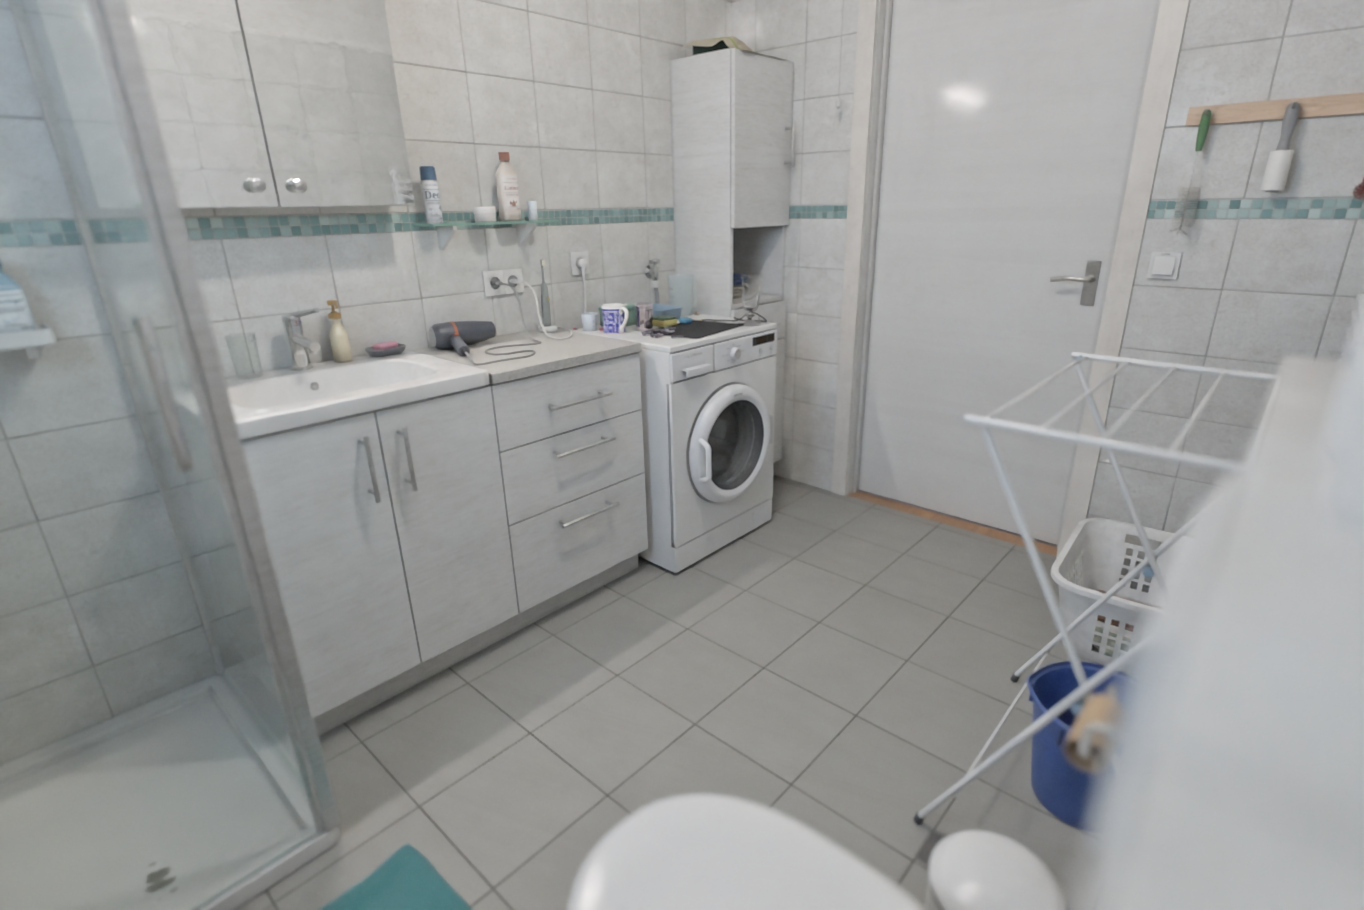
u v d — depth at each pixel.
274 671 1.284
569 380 2.044
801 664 2.004
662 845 0.924
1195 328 2.110
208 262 1.719
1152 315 2.175
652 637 2.141
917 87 2.547
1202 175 2.001
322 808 1.412
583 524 2.215
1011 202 2.439
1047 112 2.292
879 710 1.817
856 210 2.738
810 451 3.219
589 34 2.395
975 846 1.111
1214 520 0.410
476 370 1.819
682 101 2.699
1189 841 0.178
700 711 1.824
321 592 1.623
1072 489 2.471
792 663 2.009
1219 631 0.263
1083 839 1.442
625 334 2.420
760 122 2.677
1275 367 2.007
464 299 2.260
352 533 1.648
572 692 1.904
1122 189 2.210
